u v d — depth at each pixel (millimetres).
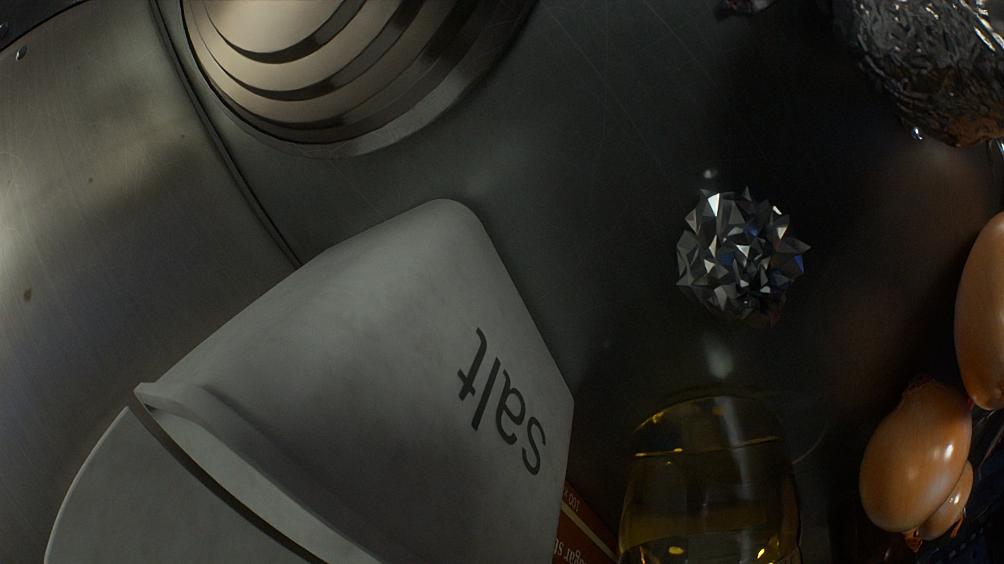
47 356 65
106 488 56
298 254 176
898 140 69
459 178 127
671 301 127
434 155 125
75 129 86
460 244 111
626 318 136
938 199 68
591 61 95
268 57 103
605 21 87
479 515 81
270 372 54
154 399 58
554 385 145
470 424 90
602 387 160
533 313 149
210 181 149
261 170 154
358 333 69
